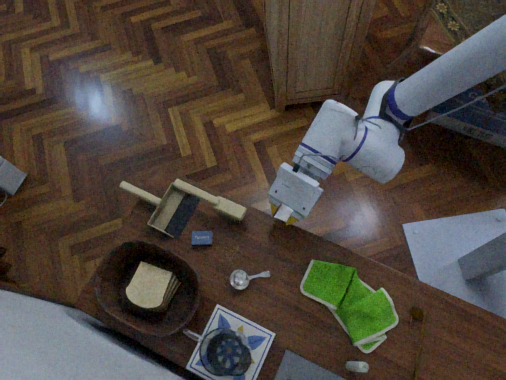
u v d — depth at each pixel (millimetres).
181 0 2588
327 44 1781
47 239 1989
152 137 2191
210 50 2411
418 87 860
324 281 997
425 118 2145
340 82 2027
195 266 1034
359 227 1930
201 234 1051
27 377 422
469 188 1980
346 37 1743
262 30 2452
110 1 2618
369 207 1968
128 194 2063
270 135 2157
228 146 2144
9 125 2271
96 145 2189
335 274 996
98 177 2111
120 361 757
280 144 2132
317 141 910
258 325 958
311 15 1621
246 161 2103
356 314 945
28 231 2011
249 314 980
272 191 955
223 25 2485
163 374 858
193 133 2187
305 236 1051
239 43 2421
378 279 997
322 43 1772
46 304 972
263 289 1002
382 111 951
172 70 2366
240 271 1014
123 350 895
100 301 922
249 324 960
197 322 979
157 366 920
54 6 2626
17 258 1958
